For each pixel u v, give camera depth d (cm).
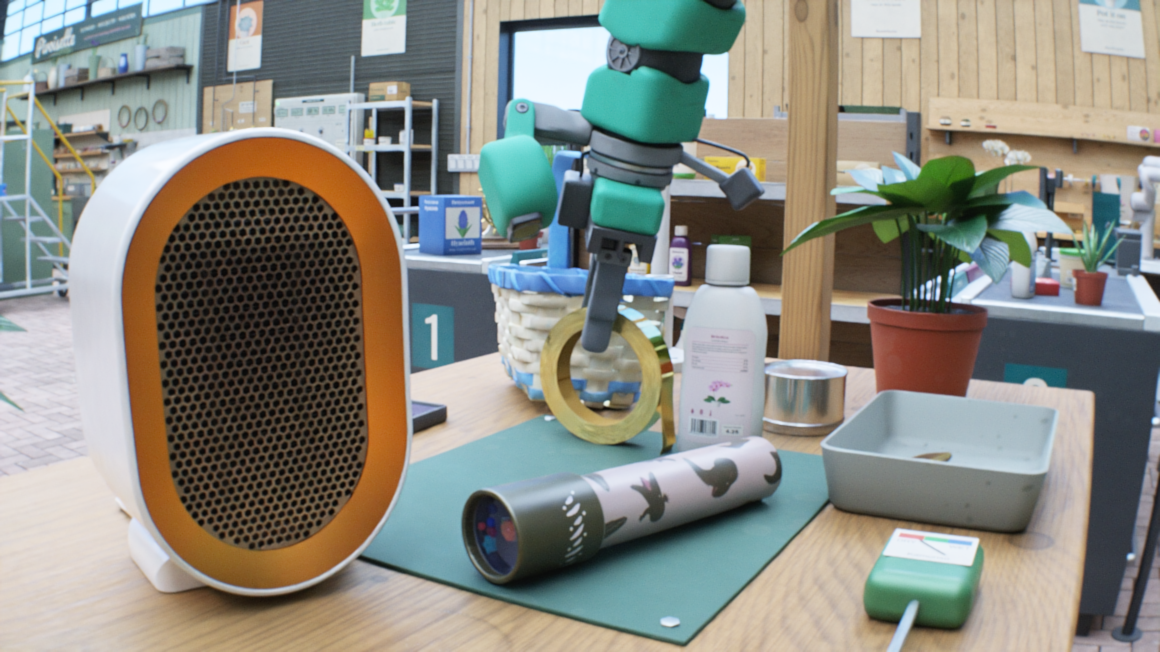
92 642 39.4
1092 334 210.9
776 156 266.4
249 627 43.5
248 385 44.7
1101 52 573.5
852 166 233.4
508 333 89.5
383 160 879.9
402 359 49.0
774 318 272.0
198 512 44.6
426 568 51.5
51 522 53.8
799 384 80.5
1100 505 212.7
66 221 1063.4
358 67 884.0
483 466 70.5
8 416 413.4
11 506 55.4
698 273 281.8
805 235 92.4
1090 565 214.6
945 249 90.3
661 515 55.0
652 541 56.3
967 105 627.6
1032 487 55.0
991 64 616.7
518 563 47.8
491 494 49.1
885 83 656.4
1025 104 606.8
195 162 40.9
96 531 53.4
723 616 46.8
